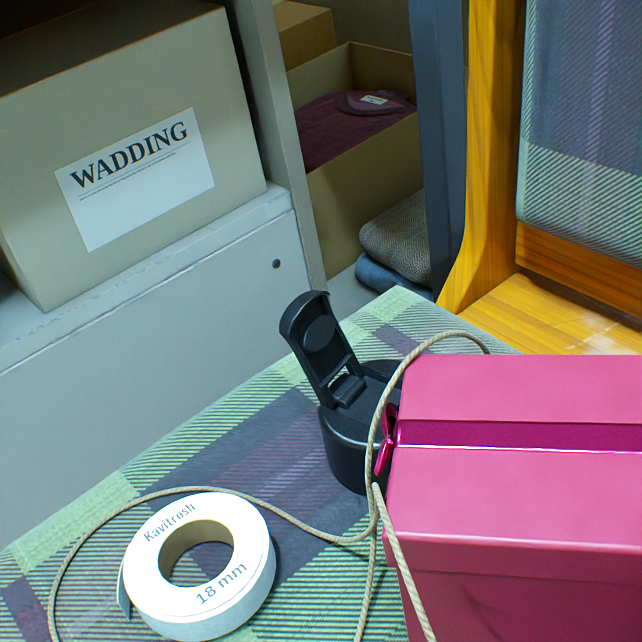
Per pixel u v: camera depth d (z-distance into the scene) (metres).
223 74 0.592
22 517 0.629
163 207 0.606
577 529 0.254
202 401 0.703
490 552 0.260
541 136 0.499
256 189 0.660
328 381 0.397
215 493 0.390
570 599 0.274
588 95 0.458
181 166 0.601
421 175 1.111
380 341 0.485
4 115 0.499
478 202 0.565
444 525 0.264
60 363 0.589
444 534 0.261
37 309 0.586
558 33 0.453
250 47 0.595
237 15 0.586
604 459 0.274
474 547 0.259
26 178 0.525
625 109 0.444
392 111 1.153
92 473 0.656
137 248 0.607
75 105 0.526
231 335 0.692
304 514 0.398
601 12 0.426
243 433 0.443
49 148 0.527
